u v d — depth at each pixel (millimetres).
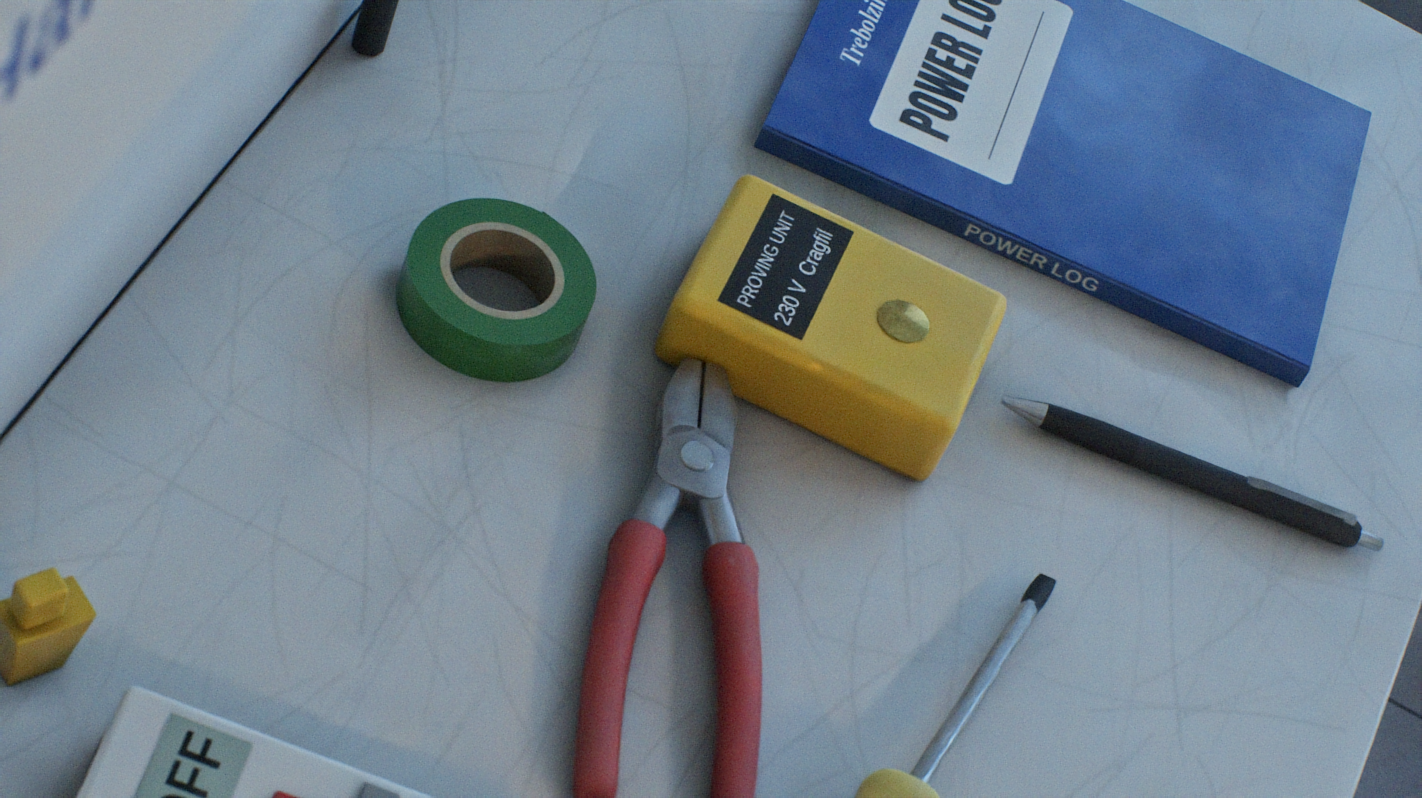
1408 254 1180
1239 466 1086
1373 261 1172
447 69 1099
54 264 913
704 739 952
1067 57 1179
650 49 1134
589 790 916
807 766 957
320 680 927
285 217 1036
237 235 1025
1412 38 1264
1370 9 1268
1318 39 1246
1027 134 1146
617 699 937
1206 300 1118
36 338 935
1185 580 1046
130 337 986
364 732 920
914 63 1153
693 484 996
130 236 977
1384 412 1123
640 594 963
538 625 961
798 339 1021
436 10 1116
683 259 1074
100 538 936
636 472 1010
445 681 939
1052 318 1106
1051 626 1018
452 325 1001
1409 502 1099
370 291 1026
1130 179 1146
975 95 1151
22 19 414
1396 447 1114
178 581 934
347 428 988
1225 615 1042
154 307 997
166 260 1010
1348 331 1144
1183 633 1032
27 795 875
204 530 949
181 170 995
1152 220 1136
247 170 1044
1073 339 1102
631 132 1105
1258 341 1112
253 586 941
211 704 911
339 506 968
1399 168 1210
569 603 970
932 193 1113
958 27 1172
